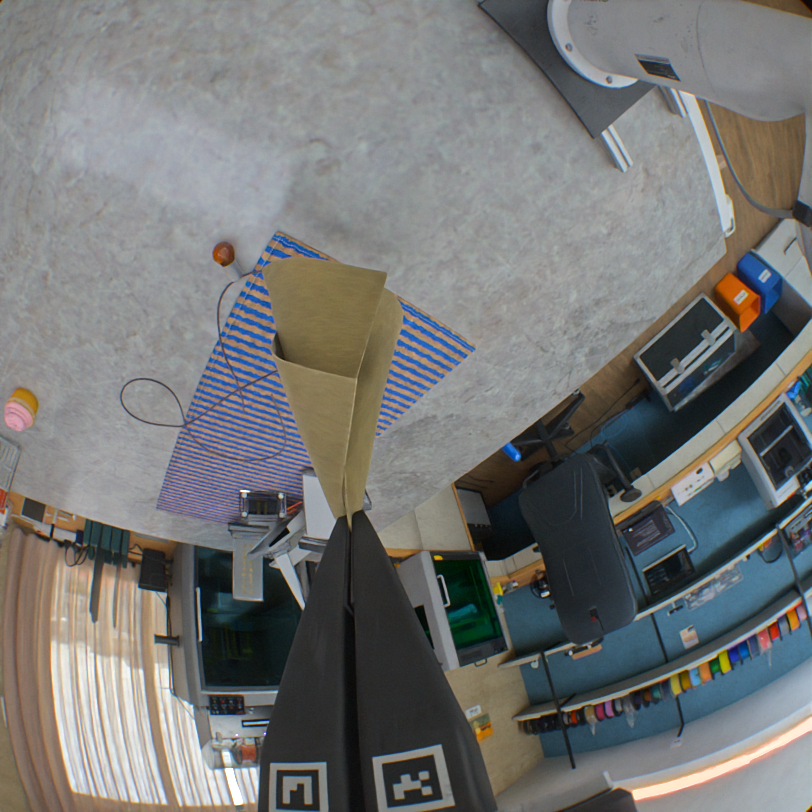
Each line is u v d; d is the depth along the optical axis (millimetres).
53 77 95
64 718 522
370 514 844
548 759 1746
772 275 1193
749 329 1687
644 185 326
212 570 1279
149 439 488
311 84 211
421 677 70
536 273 417
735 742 602
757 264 1285
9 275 215
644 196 338
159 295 325
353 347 179
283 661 1255
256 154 249
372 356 232
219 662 1167
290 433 547
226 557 1180
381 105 240
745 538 1440
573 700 1810
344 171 284
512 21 163
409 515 1942
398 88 229
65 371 345
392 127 258
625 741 1436
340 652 85
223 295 351
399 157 283
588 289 451
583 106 230
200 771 758
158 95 171
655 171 309
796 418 1007
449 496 2284
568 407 1976
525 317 472
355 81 217
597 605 1243
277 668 1280
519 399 616
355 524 143
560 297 454
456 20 177
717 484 1718
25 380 324
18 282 229
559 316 482
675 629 1604
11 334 266
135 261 285
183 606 899
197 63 163
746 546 1391
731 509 1586
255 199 283
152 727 833
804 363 980
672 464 1555
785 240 1095
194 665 780
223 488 628
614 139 263
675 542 1847
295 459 602
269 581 1492
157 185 237
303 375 158
